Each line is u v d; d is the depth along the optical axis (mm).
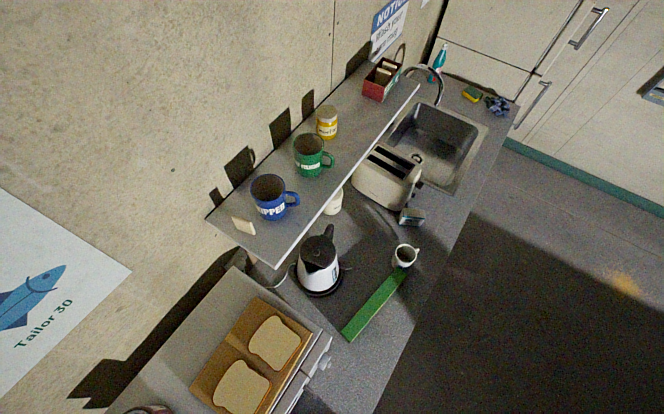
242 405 712
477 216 2413
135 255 625
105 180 487
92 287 568
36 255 450
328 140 910
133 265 635
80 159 438
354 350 1055
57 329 548
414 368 1852
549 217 2439
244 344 789
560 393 1820
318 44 813
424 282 1188
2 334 465
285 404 743
